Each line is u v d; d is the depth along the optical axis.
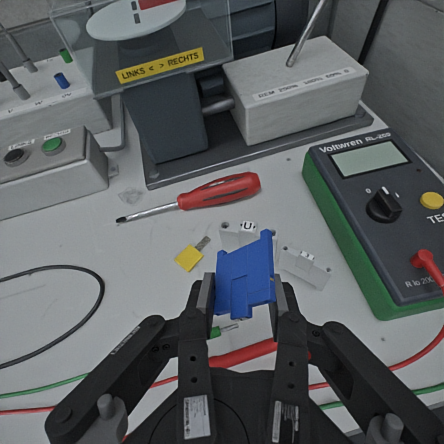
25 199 0.354
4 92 0.442
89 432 0.092
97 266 0.311
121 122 0.443
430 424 0.083
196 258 0.294
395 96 0.455
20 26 0.513
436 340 0.196
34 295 0.302
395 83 0.447
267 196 0.331
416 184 0.251
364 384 0.099
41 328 0.279
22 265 0.328
